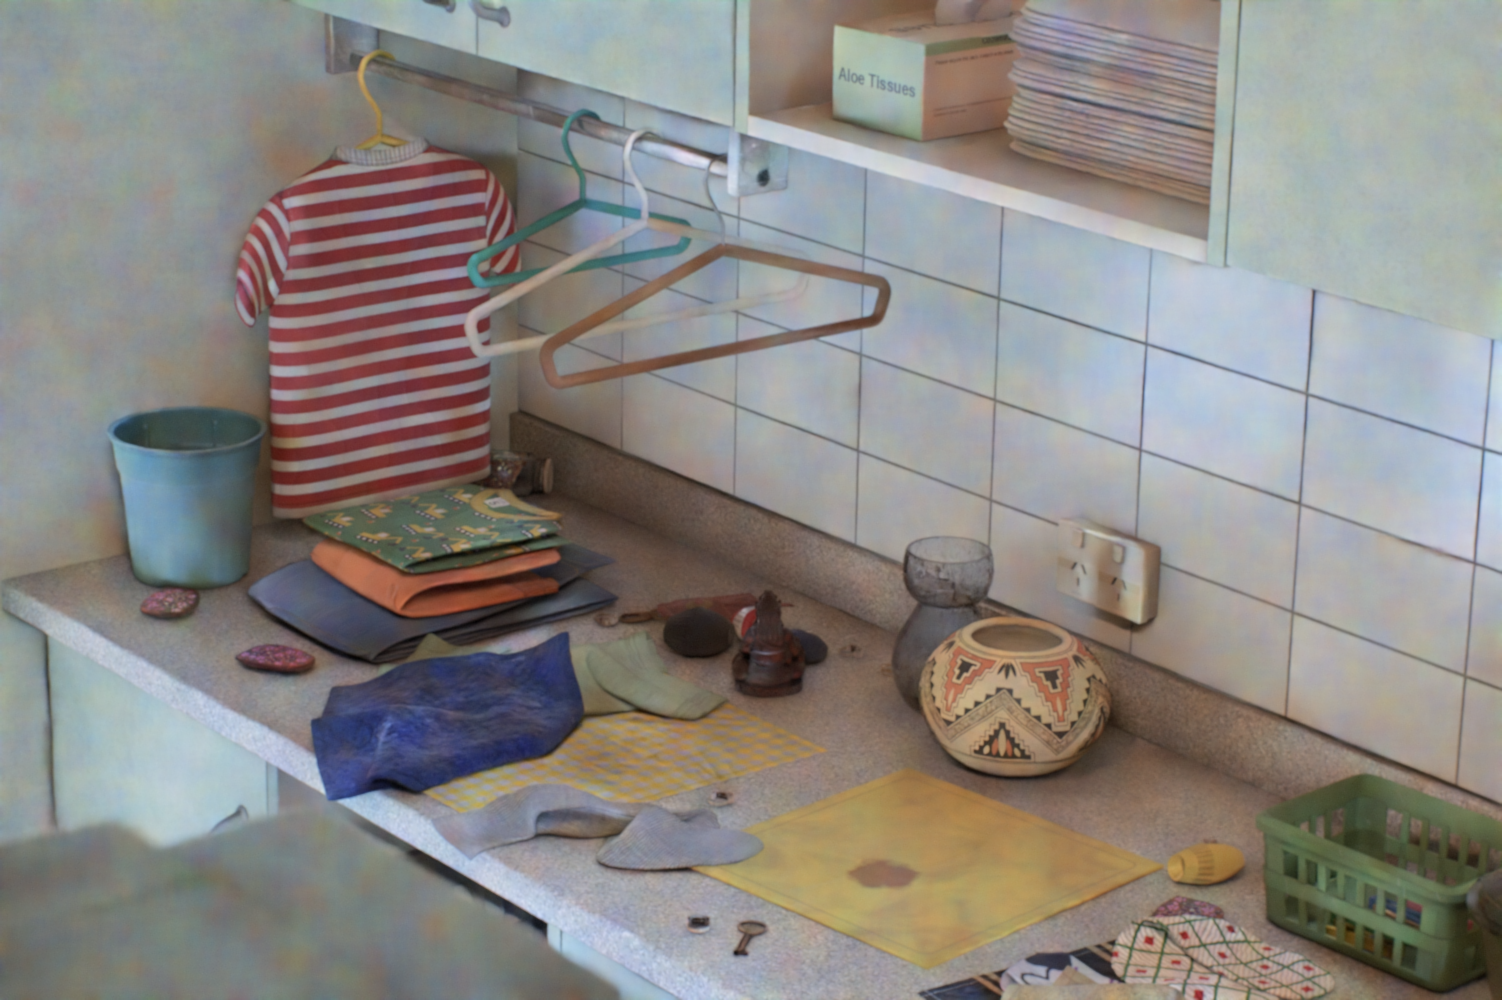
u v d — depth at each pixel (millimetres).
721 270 3807
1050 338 3426
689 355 3376
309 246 3759
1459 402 3043
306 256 3760
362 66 3766
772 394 3777
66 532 3823
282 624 3667
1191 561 3330
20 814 3874
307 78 3872
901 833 3175
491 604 3642
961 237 3500
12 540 3784
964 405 3540
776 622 3488
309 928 313
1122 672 3414
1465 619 3080
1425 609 3114
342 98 3906
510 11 3454
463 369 3921
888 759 3350
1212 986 2863
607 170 3935
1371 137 2632
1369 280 2658
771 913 3020
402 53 3941
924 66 3081
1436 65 2572
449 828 3170
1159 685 3378
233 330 3892
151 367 3839
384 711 3342
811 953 2947
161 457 3697
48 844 322
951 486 3579
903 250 3571
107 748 3748
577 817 3160
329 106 3898
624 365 3333
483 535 3668
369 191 3791
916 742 3392
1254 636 3283
